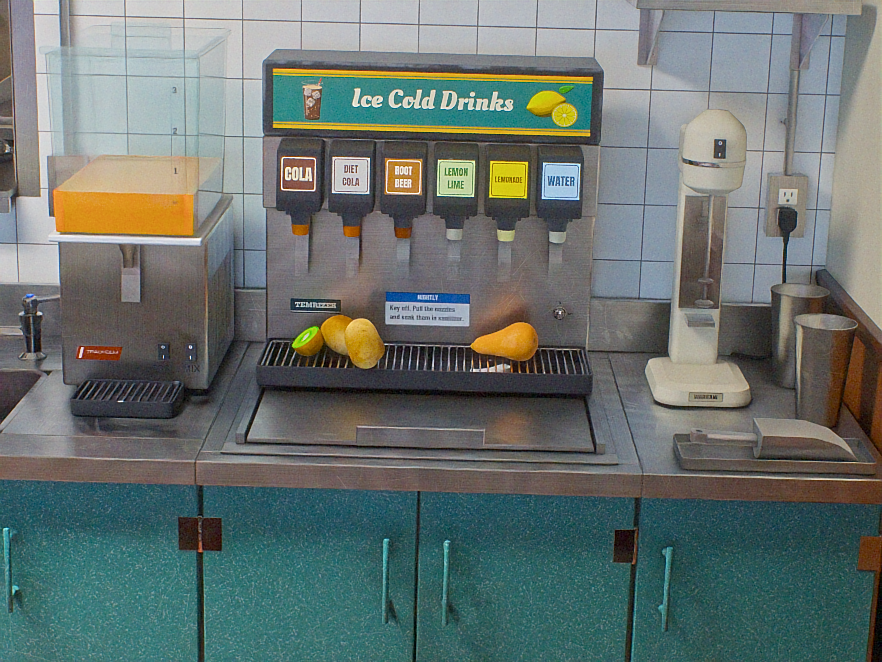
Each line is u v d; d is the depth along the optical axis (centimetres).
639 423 281.6
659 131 316.6
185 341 286.2
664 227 321.3
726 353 323.5
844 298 301.5
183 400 287.3
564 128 289.6
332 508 264.1
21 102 316.6
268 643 270.3
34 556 266.9
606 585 266.9
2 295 322.3
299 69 287.5
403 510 264.1
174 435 269.6
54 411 279.8
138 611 269.1
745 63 313.2
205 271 283.2
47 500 264.4
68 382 288.4
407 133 290.2
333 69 287.5
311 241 300.4
